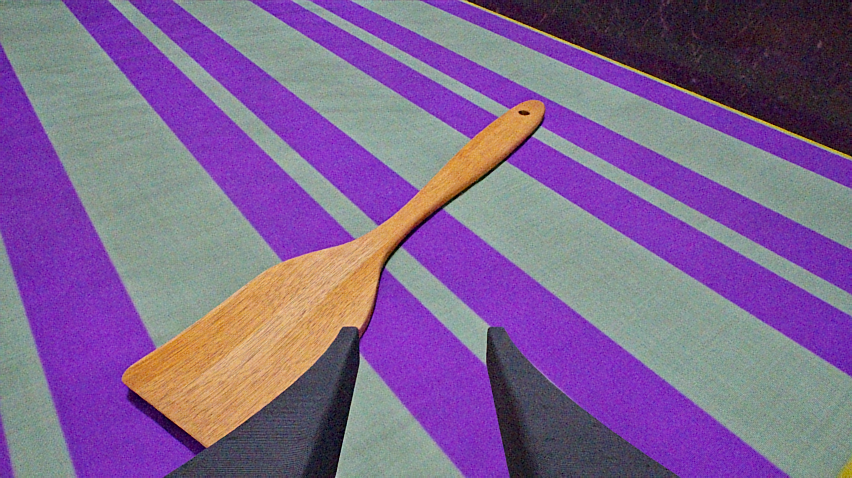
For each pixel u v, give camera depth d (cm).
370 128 35.5
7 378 19.9
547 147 34.6
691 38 40.6
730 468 18.5
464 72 43.1
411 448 18.5
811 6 34.1
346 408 10.2
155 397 18.6
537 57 46.2
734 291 25.2
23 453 17.8
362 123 36.0
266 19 50.5
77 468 17.5
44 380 19.9
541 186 31.1
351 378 10.9
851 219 30.0
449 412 19.6
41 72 39.8
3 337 21.3
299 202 29.0
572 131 36.4
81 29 46.6
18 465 17.5
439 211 28.9
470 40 48.6
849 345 22.9
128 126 34.3
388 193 30.0
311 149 33.2
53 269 24.3
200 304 23.1
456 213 28.8
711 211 30.0
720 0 38.1
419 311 23.3
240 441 7.3
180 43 45.2
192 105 36.9
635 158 34.0
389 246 25.5
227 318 21.8
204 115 35.9
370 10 53.8
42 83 38.4
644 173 32.7
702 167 33.5
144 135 33.6
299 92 39.1
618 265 26.2
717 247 27.6
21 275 24.0
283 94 38.7
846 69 33.9
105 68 40.8
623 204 30.1
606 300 24.3
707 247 27.5
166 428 18.7
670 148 35.2
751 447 19.1
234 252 25.7
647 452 18.8
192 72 40.9
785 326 23.6
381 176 31.2
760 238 28.3
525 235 27.6
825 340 23.1
